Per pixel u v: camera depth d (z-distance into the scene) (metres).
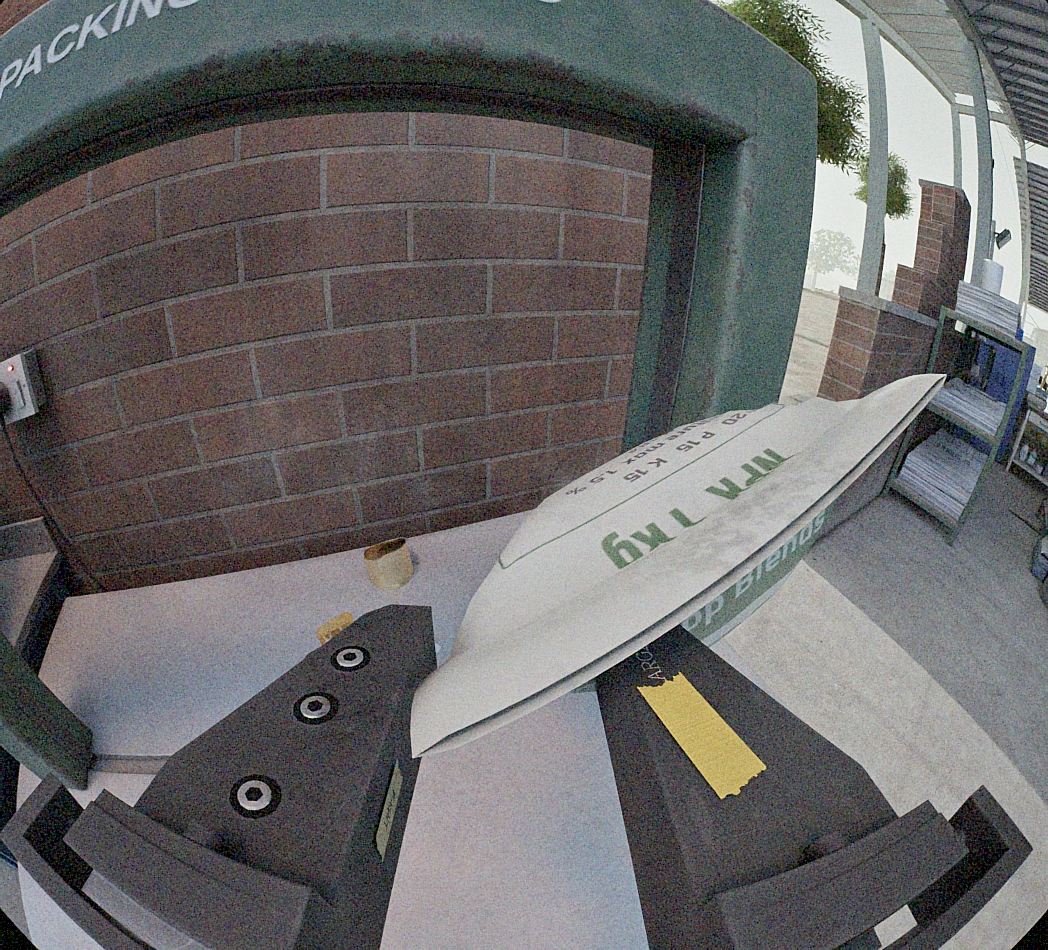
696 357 0.256
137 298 0.383
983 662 0.961
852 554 1.735
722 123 0.162
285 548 0.657
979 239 3.416
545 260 0.624
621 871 0.239
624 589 0.076
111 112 0.063
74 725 0.207
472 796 0.307
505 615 0.092
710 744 0.052
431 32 0.100
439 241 0.545
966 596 1.333
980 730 0.698
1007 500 2.126
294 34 0.080
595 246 0.645
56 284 0.296
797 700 1.091
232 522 0.592
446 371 0.645
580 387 0.766
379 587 0.537
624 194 0.618
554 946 0.176
